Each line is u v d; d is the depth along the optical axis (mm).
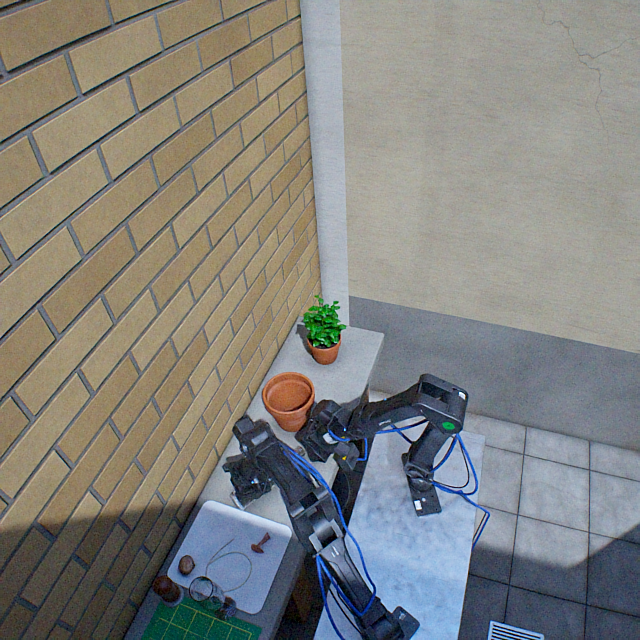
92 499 912
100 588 982
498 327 1889
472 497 1320
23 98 597
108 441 930
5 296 645
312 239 1834
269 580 1181
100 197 783
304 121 1525
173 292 1046
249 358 1508
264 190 1364
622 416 1984
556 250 1573
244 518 1300
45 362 740
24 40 572
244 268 1353
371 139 1529
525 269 1666
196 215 1065
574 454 2118
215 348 1281
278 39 1235
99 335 849
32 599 788
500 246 1639
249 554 1230
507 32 1180
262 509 1321
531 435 2204
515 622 1655
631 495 1956
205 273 1155
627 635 1576
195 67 937
